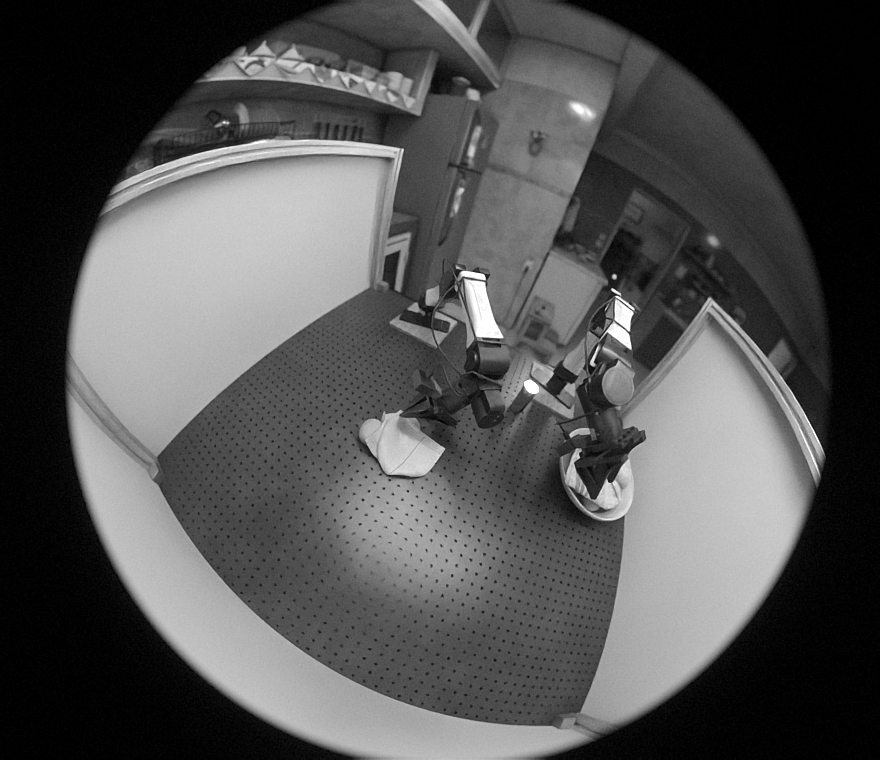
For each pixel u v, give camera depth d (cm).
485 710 21.0
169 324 32.1
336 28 34.5
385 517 49.2
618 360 32.1
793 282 99.4
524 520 55.8
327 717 9.3
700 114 49.9
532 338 249.5
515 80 102.4
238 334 54.4
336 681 19.6
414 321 94.8
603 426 36.7
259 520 39.2
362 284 102.3
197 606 13.5
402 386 75.4
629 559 47.6
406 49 65.9
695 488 39.3
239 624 18.2
